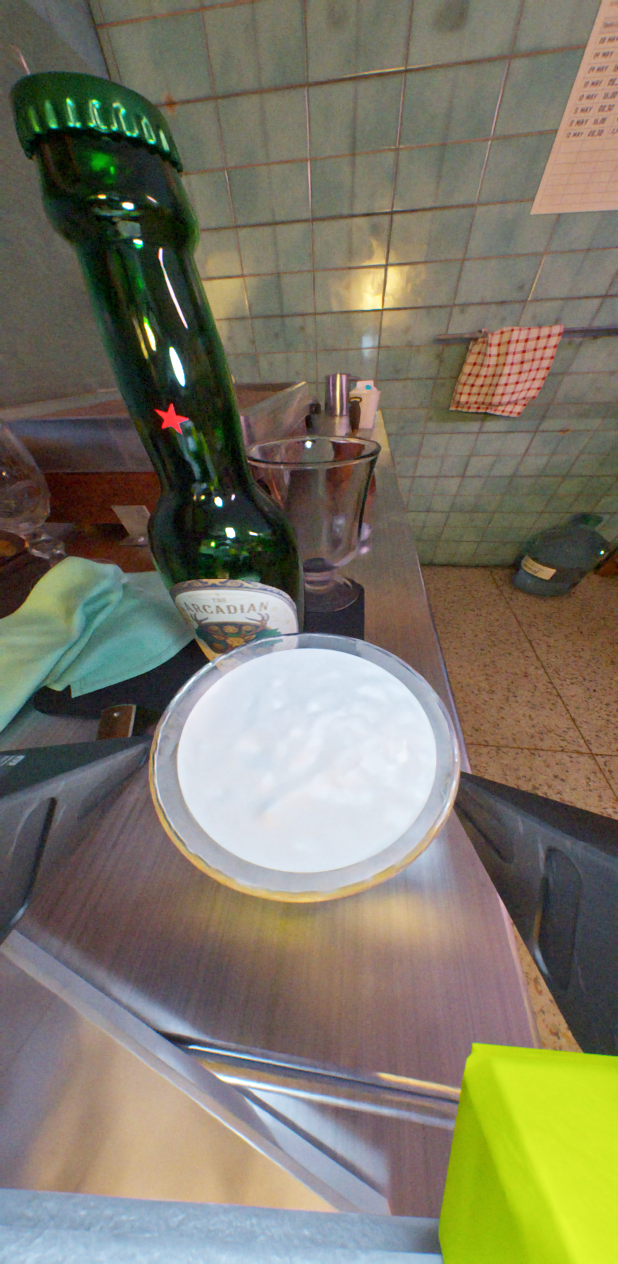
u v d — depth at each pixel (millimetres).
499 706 1062
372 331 975
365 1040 99
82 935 119
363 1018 102
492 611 1441
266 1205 75
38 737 184
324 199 780
